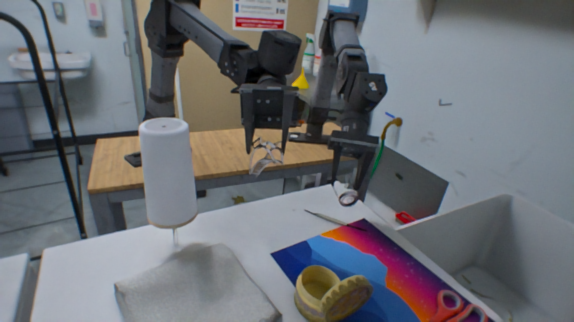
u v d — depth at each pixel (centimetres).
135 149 98.2
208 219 69.0
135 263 56.5
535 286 103.8
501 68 136.4
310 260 60.3
